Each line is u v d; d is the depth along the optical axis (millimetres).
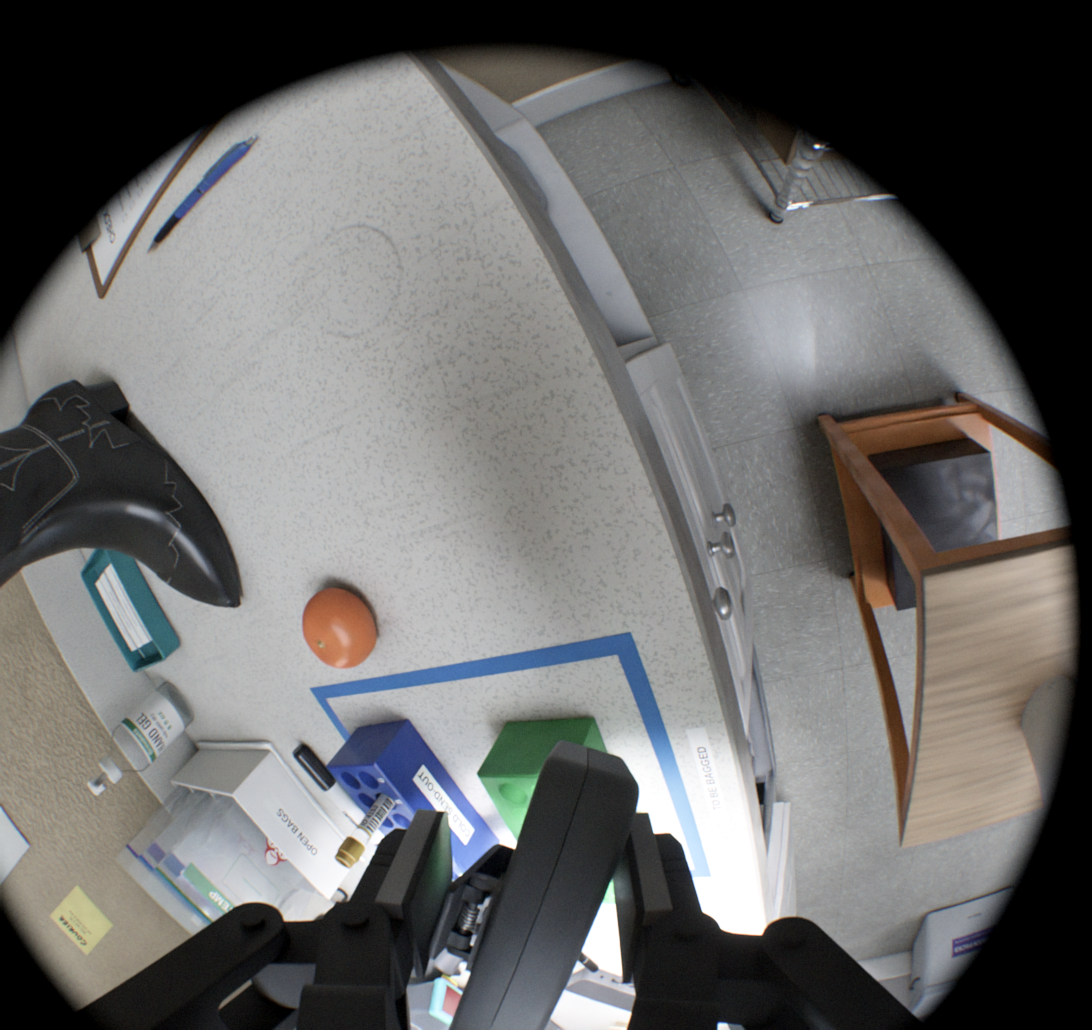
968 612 326
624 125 667
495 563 289
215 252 237
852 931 1658
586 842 93
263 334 262
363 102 156
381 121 163
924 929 1395
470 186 178
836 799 1351
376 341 242
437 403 250
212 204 215
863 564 864
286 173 193
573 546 265
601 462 235
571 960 90
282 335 258
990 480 566
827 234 647
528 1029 88
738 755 292
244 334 266
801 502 997
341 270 224
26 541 252
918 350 686
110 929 456
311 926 81
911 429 684
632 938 83
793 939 63
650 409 524
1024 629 296
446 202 187
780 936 66
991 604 309
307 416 283
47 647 486
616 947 486
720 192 696
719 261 793
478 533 283
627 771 110
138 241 246
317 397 274
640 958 79
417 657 352
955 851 1227
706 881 368
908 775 470
